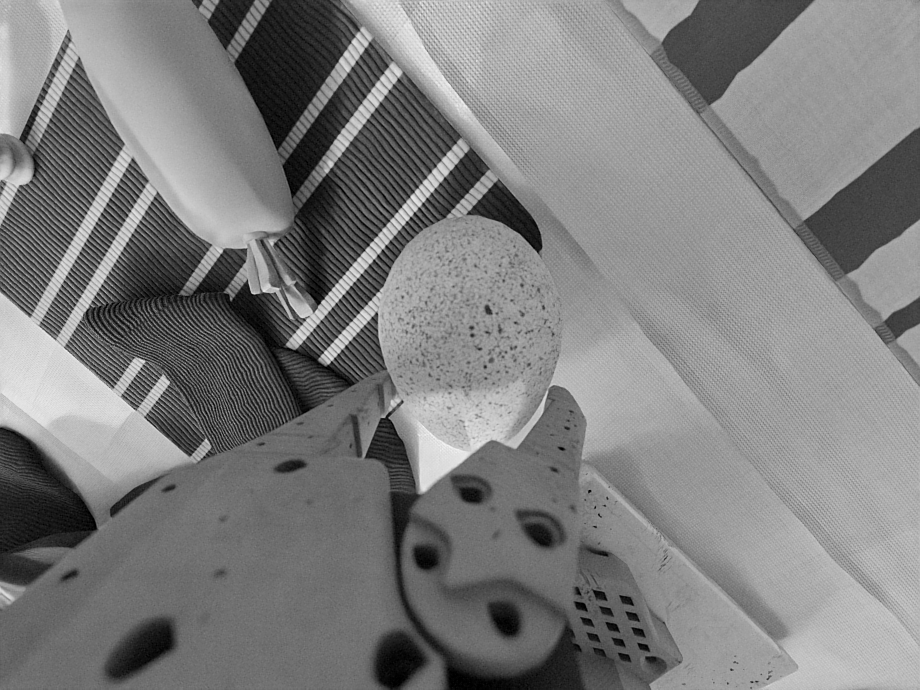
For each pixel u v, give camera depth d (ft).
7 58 0.405
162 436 0.522
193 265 0.433
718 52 0.326
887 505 0.422
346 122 0.371
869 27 0.310
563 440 0.236
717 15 0.320
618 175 0.364
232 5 0.355
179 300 0.407
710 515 0.453
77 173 0.419
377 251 0.402
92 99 0.395
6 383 0.530
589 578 0.395
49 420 0.539
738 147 0.344
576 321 0.408
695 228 0.369
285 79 0.367
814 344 0.385
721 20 0.320
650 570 0.439
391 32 0.355
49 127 0.409
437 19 0.347
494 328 0.219
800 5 0.311
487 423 0.260
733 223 0.364
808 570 0.457
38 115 0.407
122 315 0.406
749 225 0.362
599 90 0.347
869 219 0.347
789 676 0.504
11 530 0.532
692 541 0.465
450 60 0.355
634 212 0.372
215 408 0.467
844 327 0.377
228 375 0.446
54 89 0.397
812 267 0.366
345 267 0.411
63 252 0.449
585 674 0.398
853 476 0.418
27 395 0.531
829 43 0.316
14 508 0.555
